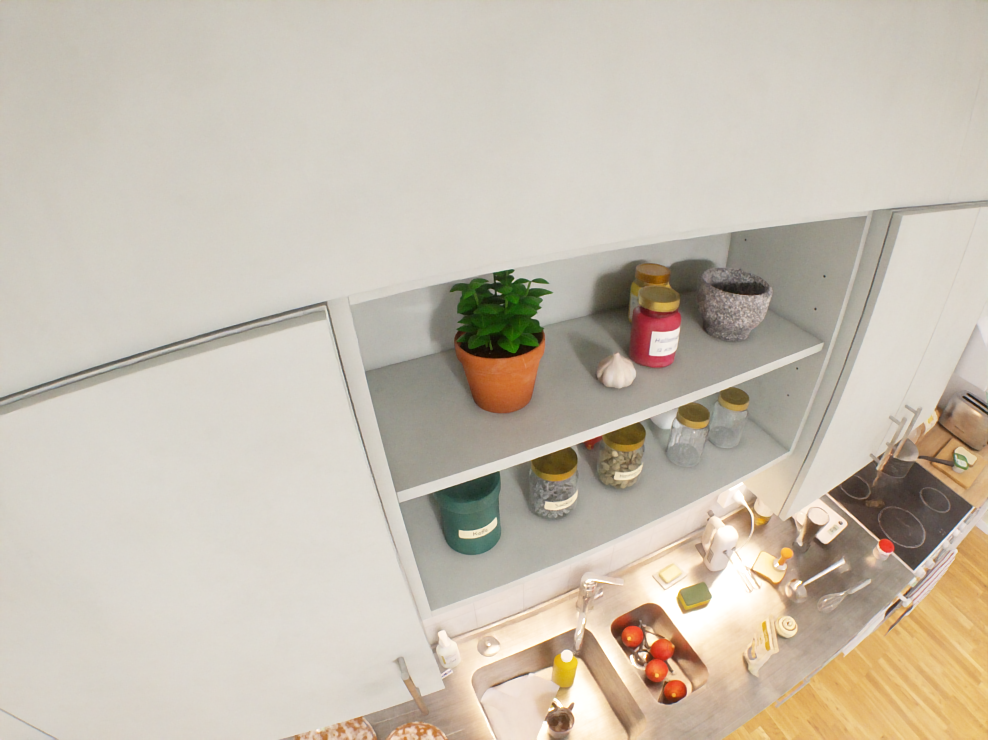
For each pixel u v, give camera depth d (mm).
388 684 658
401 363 758
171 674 470
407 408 662
